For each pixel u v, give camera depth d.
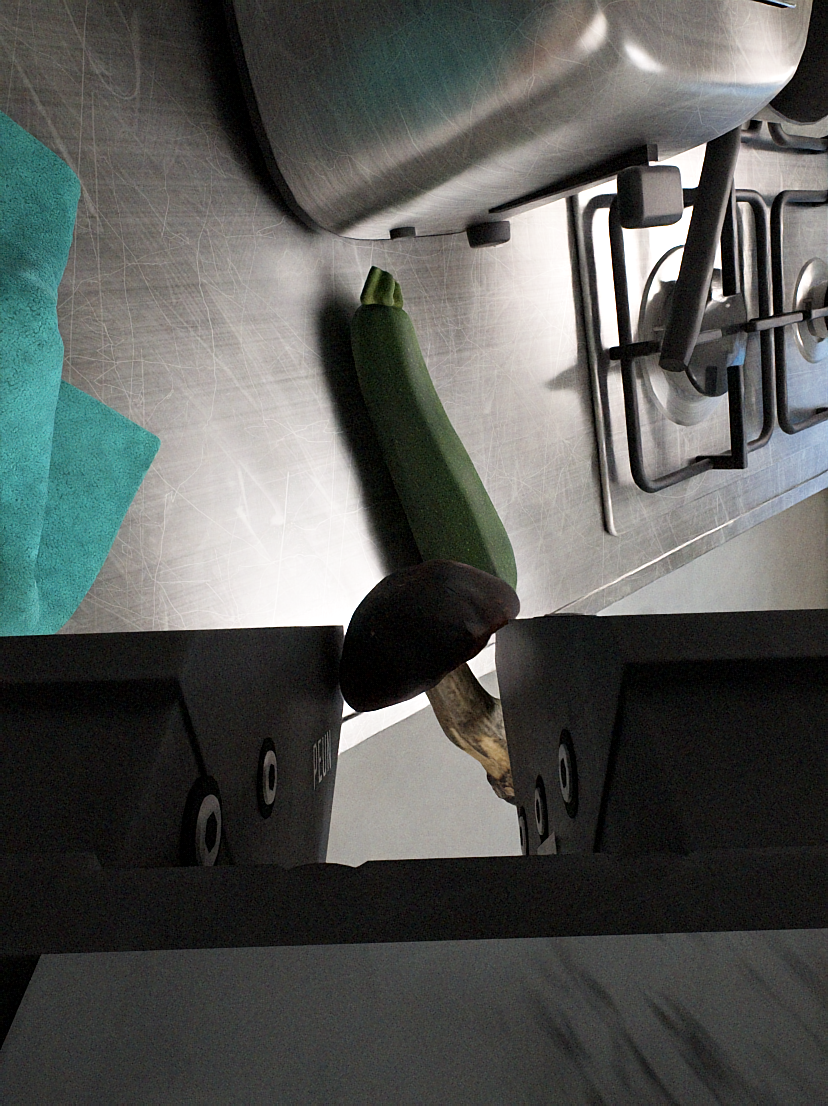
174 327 0.323
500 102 0.239
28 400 0.270
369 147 0.286
